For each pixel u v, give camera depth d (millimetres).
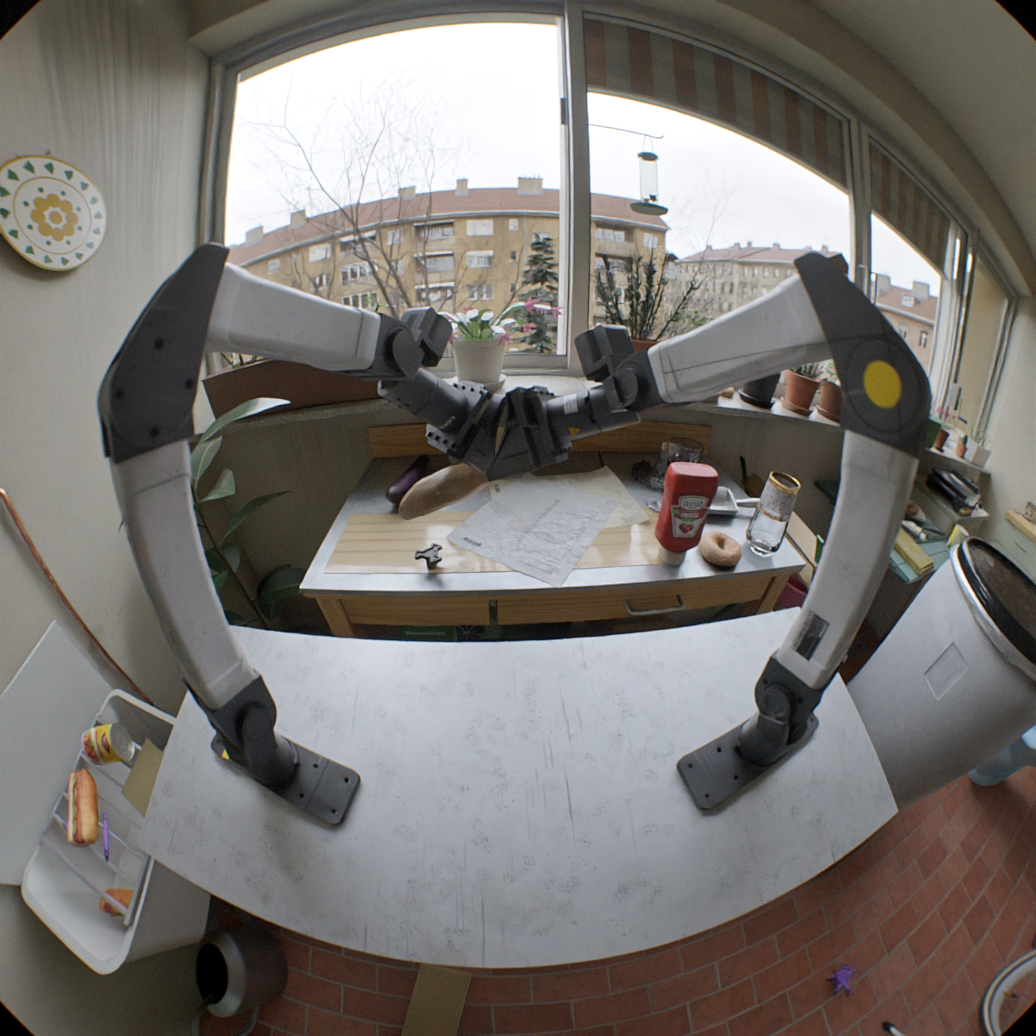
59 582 289
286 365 711
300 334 229
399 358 333
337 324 260
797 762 269
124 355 90
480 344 733
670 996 258
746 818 232
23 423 179
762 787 257
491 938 158
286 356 236
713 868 195
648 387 328
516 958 139
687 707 361
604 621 1086
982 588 244
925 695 323
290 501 1005
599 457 919
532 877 215
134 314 432
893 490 138
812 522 1167
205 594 192
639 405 347
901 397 110
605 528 672
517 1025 232
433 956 135
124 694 383
